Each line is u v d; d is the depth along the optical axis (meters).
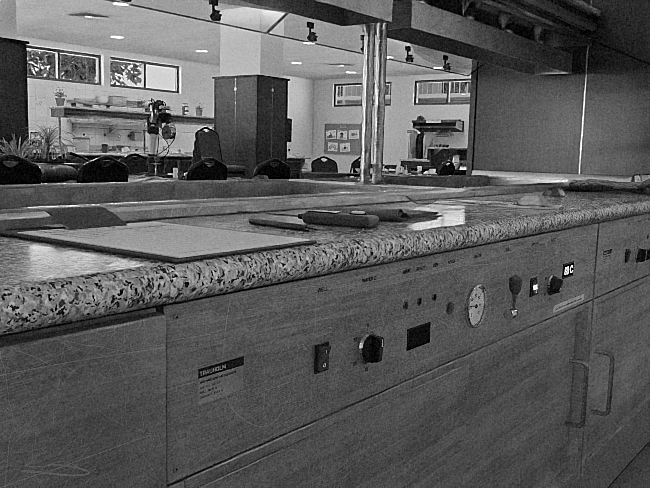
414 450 1.184
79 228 0.940
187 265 0.726
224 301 0.801
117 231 0.924
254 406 0.858
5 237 0.879
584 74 3.222
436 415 1.232
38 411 0.610
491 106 3.493
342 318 0.981
